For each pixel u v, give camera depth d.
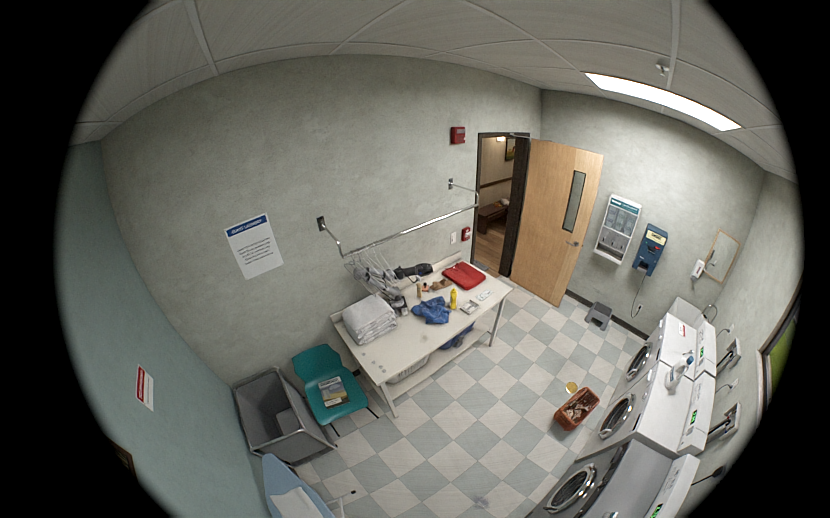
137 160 0.459
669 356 1.095
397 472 1.370
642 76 0.670
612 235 2.220
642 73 0.630
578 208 2.297
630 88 0.992
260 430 1.162
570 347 2.394
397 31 0.745
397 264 1.986
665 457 0.456
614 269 2.447
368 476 1.312
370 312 1.616
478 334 2.421
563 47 0.726
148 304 0.644
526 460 1.377
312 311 1.610
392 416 1.862
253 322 1.302
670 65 0.367
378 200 1.618
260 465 0.848
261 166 1.022
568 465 1.221
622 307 2.456
